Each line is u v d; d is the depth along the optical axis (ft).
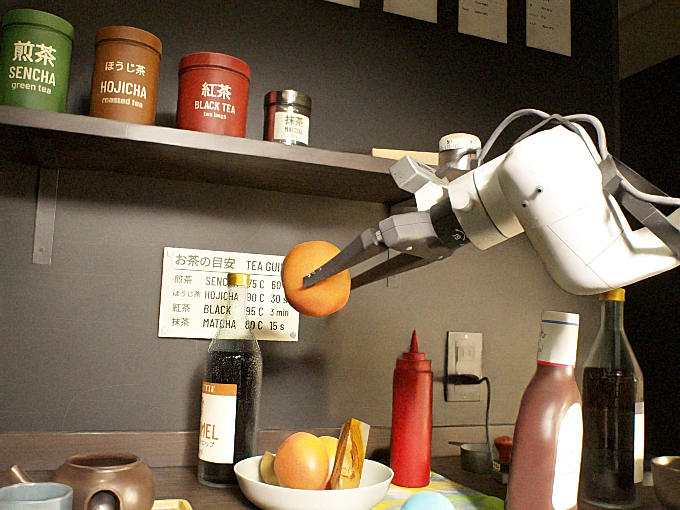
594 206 1.605
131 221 3.032
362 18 3.557
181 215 3.119
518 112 1.936
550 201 1.603
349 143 3.469
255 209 3.254
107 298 2.967
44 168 2.900
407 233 1.992
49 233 2.887
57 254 2.904
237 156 2.610
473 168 2.043
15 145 2.570
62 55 2.435
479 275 3.697
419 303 3.544
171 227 3.097
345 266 2.132
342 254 2.118
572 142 1.596
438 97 3.693
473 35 3.803
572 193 1.589
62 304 2.895
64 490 1.737
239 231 3.215
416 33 3.674
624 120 7.806
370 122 3.524
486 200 1.922
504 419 3.683
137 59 2.491
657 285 7.153
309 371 3.288
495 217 1.927
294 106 2.723
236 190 3.226
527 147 1.614
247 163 2.723
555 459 2.162
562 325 2.301
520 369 3.748
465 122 3.745
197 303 3.078
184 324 3.048
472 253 3.692
